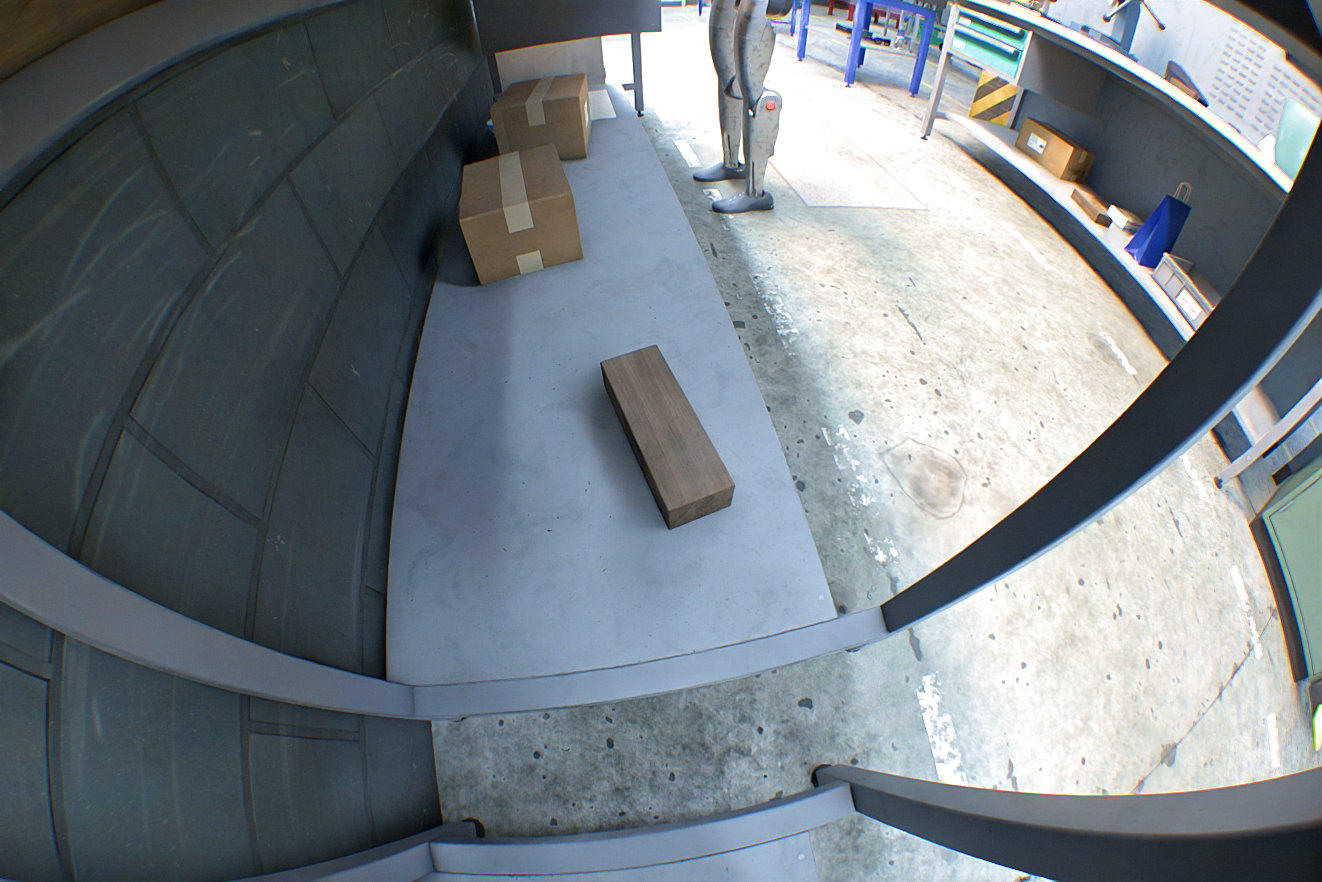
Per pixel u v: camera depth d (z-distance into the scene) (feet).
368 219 2.117
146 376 0.719
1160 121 2.898
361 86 1.842
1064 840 0.405
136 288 0.653
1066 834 0.406
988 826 0.615
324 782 1.077
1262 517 2.043
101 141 0.383
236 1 0.545
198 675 0.606
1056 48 3.151
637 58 5.286
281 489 1.317
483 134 5.025
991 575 1.061
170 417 0.813
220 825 0.573
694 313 2.656
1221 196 2.438
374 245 2.203
